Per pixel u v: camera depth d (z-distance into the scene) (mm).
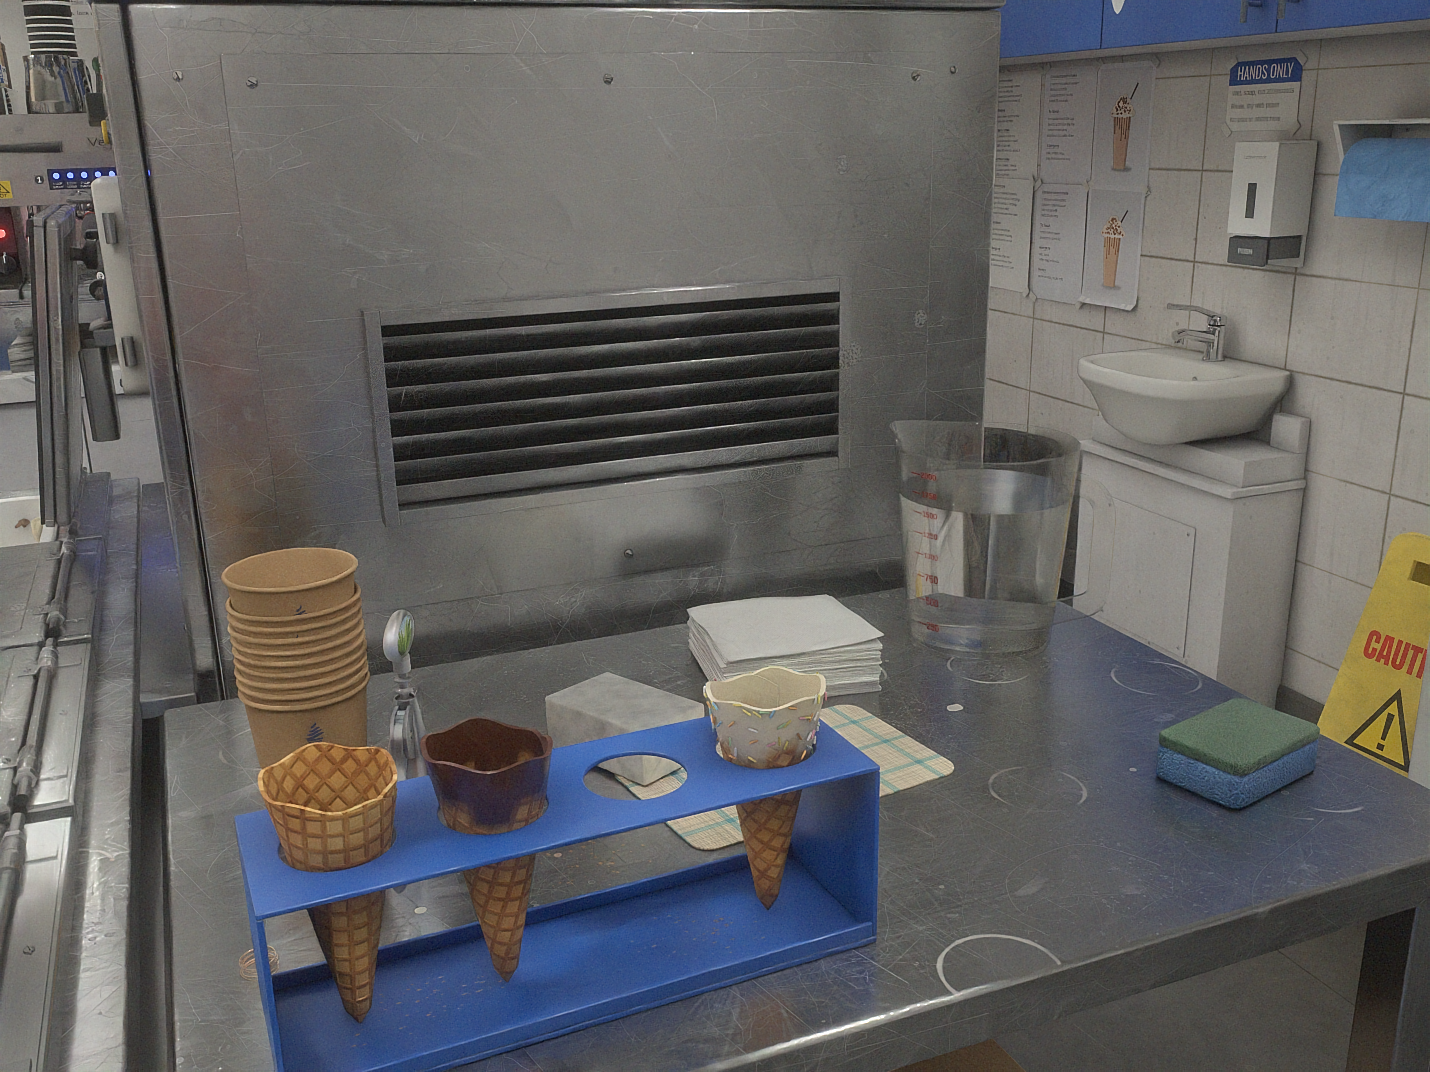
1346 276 2630
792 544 1243
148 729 1389
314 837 592
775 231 1151
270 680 886
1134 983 718
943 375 1258
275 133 980
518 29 1027
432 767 623
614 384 1127
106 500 1535
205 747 963
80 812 859
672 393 1142
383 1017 659
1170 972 727
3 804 826
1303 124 2678
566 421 1107
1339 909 767
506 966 673
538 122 1049
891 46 1147
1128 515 3048
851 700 1016
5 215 2438
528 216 1067
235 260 996
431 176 1030
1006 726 967
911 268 1211
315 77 980
